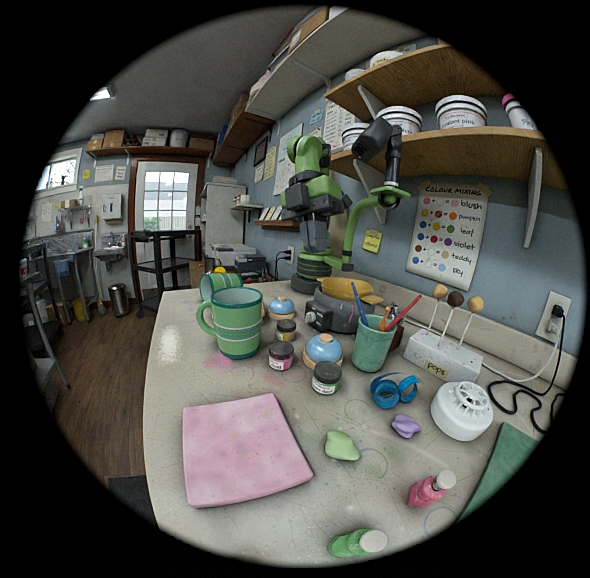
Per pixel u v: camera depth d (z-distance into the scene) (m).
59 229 1.156
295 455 0.143
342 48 0.418
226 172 2.357
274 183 1.265
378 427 0.192
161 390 0.202
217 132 1.870
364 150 0.279
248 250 1.456
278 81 0.698
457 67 0.167
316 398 0.240
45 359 0.485
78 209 1.287
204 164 2.129
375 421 0.202
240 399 0.205
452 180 0.391
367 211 0.660
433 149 0.295
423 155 0.337
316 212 0.272
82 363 0.888
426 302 0.495
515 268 0.290
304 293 0.673
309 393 0.248
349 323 0.405
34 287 0.628
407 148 0.328
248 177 1.743
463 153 0.261
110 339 1.304
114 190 1.546
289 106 0.959
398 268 0.585
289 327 0.364
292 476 0.121
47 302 1.142
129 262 1.951
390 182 0.296
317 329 0.436
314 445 0.169
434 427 0.180
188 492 0.084
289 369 0.295
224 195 1.659
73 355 0.903
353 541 0.052
